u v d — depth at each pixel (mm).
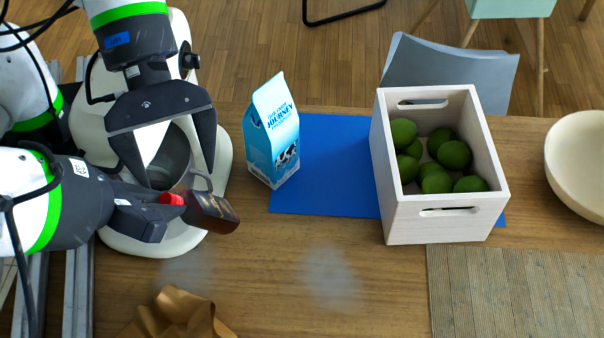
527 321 961
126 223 592
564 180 1133
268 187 1134
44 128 1098
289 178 1144
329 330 954
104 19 677
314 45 2739
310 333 950
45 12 2900
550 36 2775
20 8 2921
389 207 991
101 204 553
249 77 2604
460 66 1573
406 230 1004
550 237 1062
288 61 2670
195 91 734
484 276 1012
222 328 955
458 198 924
